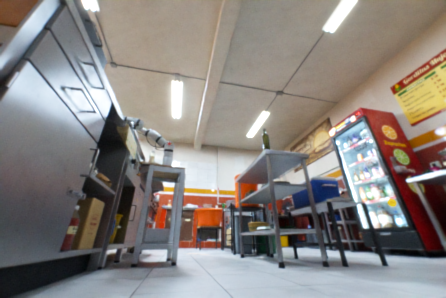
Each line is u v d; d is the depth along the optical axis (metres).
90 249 1.017
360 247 3.390
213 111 4.521
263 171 1.945
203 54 3.129
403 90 2.967
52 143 0.615
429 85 2.659
